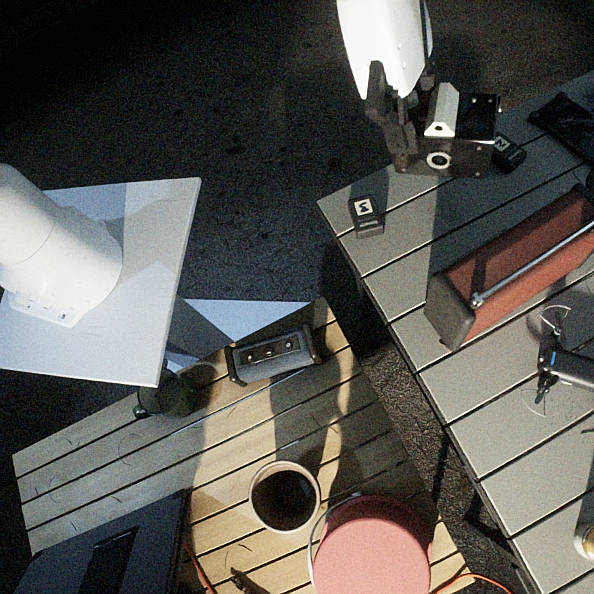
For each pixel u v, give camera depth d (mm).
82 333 617
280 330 847
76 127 1922
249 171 1595
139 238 659
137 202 688
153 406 806
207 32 1992
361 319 1304
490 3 1712
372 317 1031
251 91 1759
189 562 717
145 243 653
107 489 794
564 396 467
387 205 604
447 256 559
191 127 1748
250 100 1739
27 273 534
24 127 2025
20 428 1395
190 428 809
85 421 856
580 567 400
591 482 428
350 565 499
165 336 593
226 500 747
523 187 574
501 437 467
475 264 428
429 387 504
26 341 634
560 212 429
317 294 1361
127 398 857
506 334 507
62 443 848
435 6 1763
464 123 407
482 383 493
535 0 1672
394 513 569
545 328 500
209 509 746
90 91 2009
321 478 732
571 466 438
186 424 814
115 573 596
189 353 925
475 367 501
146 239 655
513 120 617
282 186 1540
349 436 749
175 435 810
